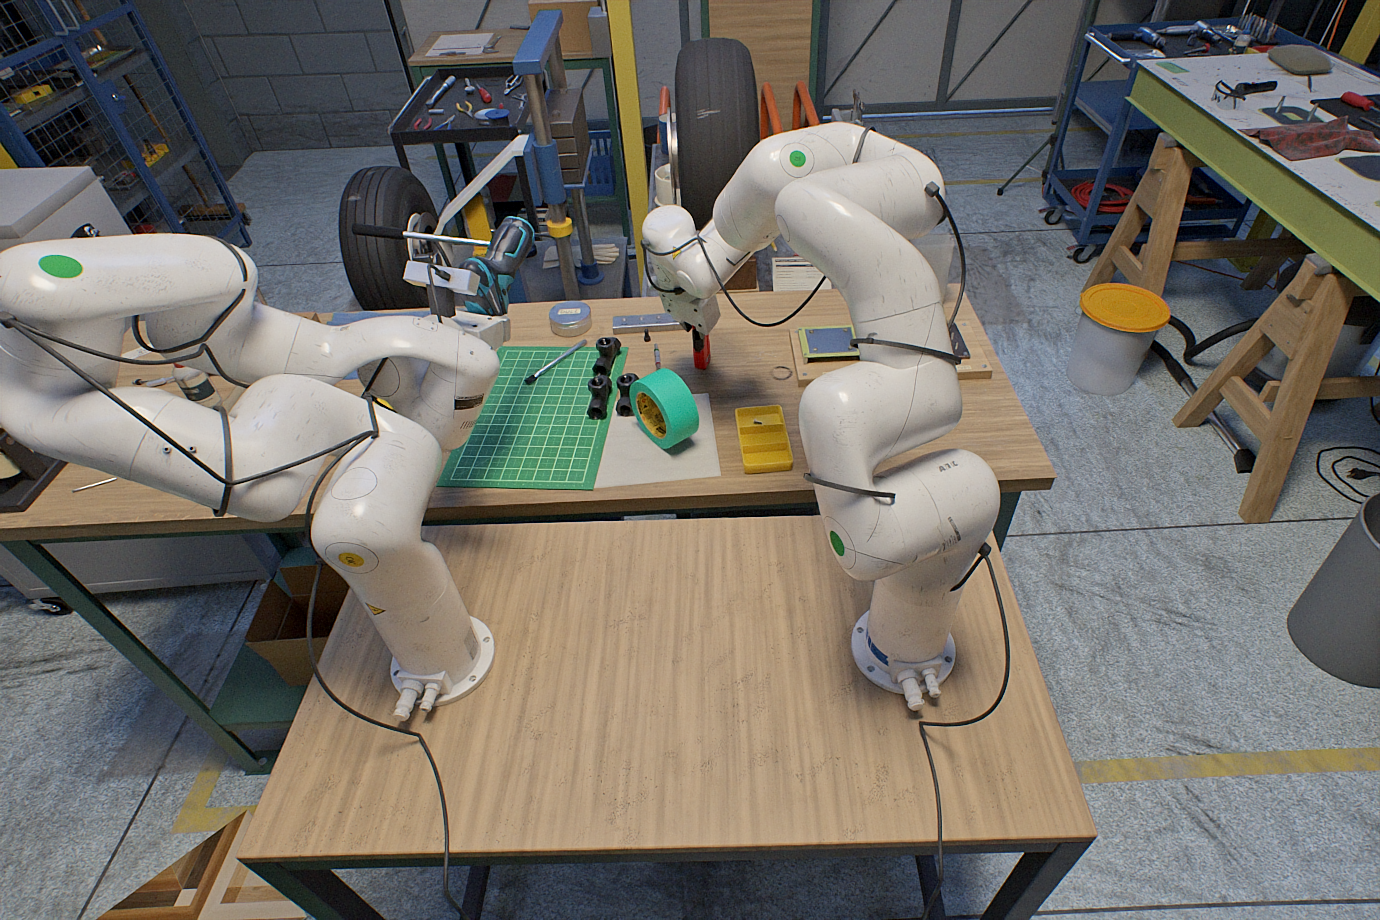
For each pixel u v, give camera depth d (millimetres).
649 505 1135
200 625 2035
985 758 837
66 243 641
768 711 886
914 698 856
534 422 1246
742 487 1130
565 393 1299
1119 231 2789
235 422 697
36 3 2535
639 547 1071
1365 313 2280
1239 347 2184
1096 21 4270
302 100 4271
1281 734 1738
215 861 1594
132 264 659
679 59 1452
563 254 1961
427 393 868
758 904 1513
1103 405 2593
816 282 1693
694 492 1125
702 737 865
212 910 1526
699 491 1127
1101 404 2597
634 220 2487
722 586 1018
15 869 1607
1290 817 1607
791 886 1535
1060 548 2149
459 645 884
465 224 3153
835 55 4334
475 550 1075
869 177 712
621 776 834
